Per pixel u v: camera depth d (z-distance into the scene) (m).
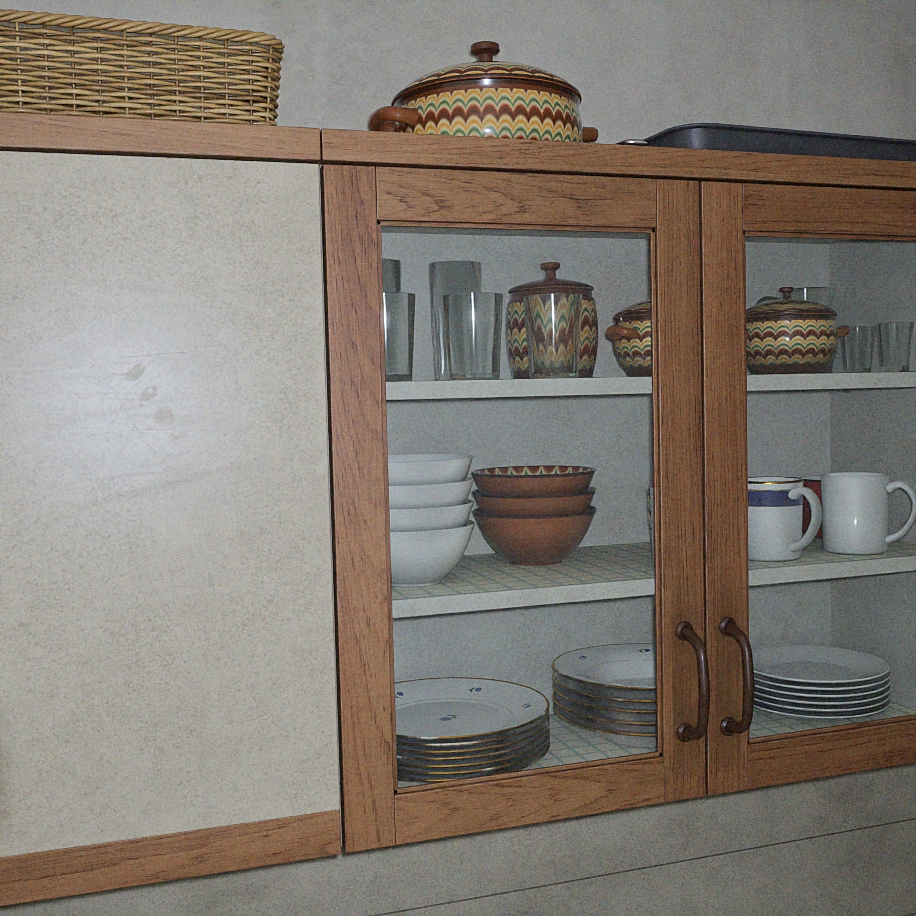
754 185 1.135
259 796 1.002
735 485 1.145
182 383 0.962
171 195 0.951
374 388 1.017
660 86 1.437
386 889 1.365
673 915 1.499
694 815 1.501
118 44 0.970
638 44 1.424
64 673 0.943
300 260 0.989
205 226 0.961
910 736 1.235
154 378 0.954
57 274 0.925
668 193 1.103
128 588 0.956
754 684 1.113
